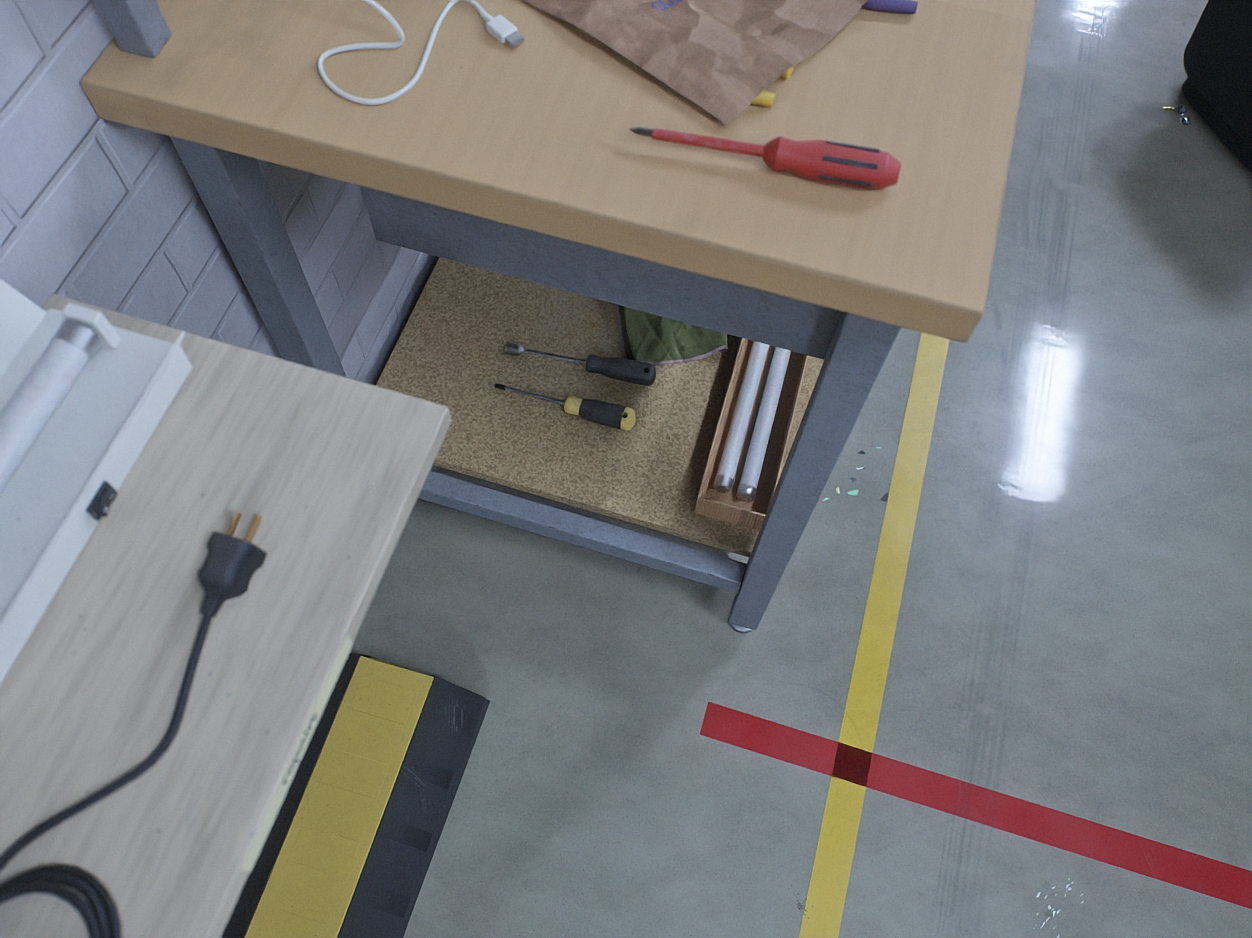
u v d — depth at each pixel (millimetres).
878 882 1346
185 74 765
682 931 1312
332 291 1288
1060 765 1423
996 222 717
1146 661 1497
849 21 811
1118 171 1954
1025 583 1550
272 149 758
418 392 1452
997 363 1739
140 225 880
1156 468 1650
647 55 770
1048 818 1389
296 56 777
